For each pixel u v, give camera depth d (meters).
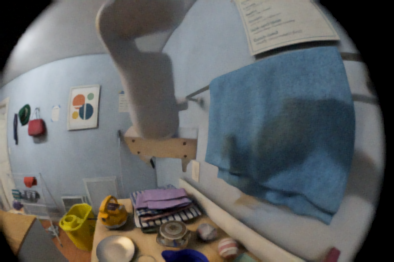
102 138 1.195
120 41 0.077
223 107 0.288
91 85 0.978
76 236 0.626
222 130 0.301
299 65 0.099
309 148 0.121
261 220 0.290
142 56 0.089
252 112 0.215
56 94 0.746
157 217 0.418
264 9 0.120
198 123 0.593
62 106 0.839
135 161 1.444
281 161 0.163
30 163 0.615
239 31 0.263
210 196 0.540
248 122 0.229
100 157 1.213
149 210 0.430
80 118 1.001
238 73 0.222
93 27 0.447
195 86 0.584
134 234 0.367
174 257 0.210
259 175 0.204
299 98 0.120
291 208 0.162
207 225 0.378
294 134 0.138
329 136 0.080
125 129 1.320
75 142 1.019
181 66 0.711
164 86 0.119
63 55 0.578
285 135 0.153
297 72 0.108
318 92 0.086
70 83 0.826
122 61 0.087
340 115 0.055
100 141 1.188
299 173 0.139
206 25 0.403
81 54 0.763
